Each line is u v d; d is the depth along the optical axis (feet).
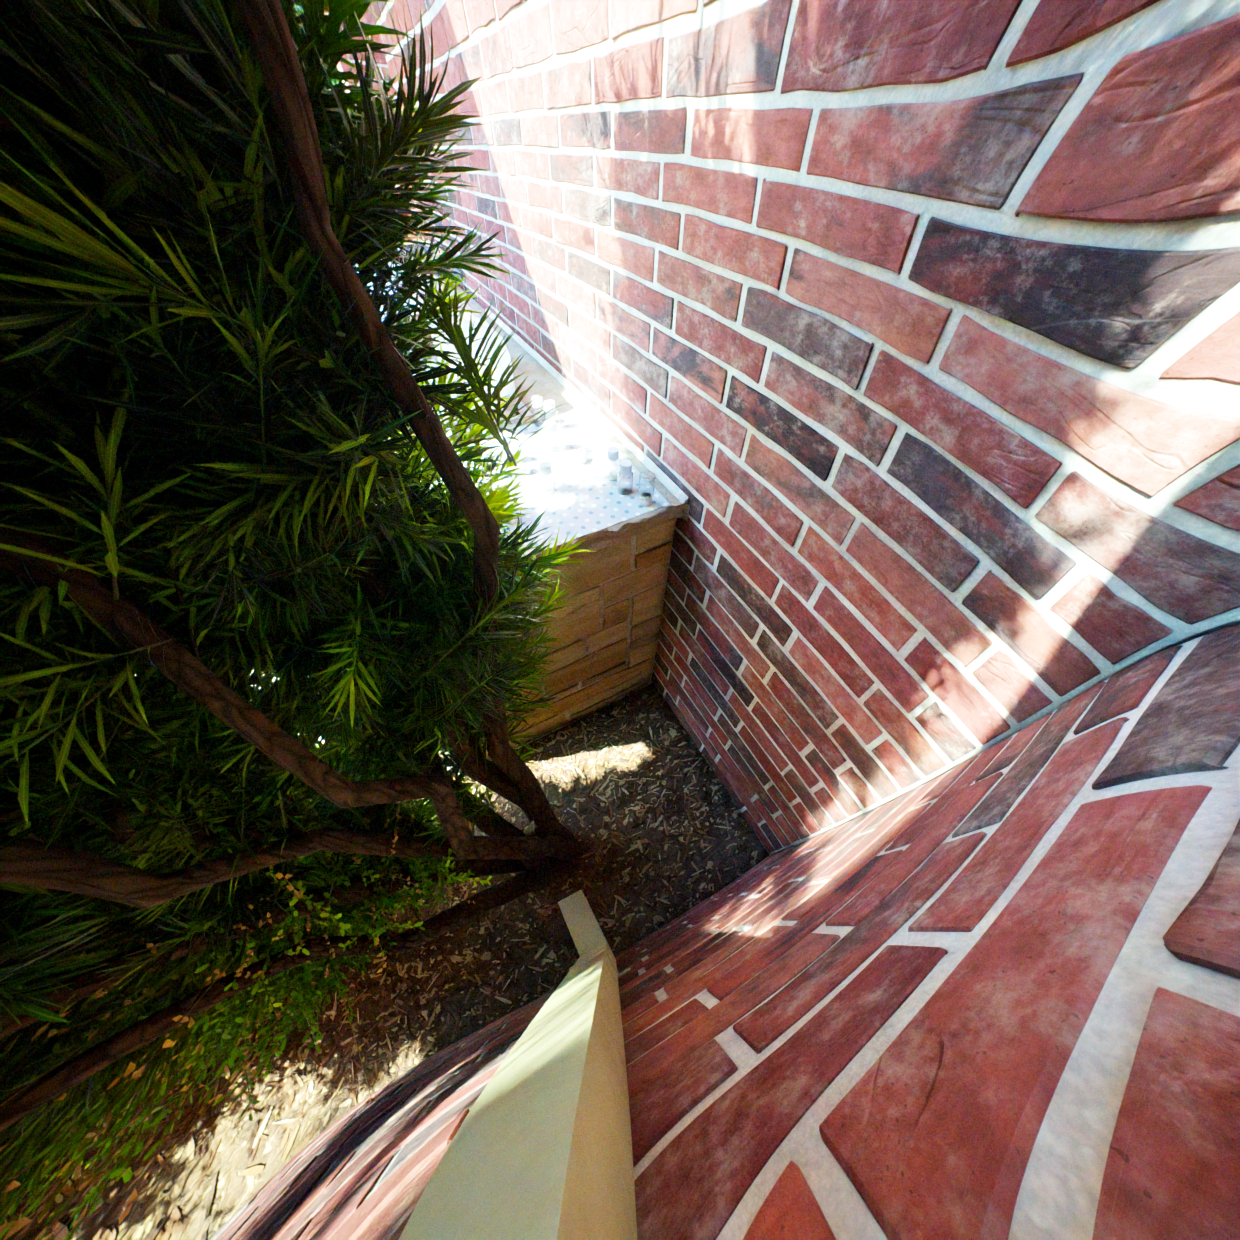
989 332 1.201
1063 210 0.941
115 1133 2.331
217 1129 3.046
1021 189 0.992
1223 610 0.962
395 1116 1.931
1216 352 0.848
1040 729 1.376
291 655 1.542
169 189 0.699
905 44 1.079
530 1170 0.383
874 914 0.980
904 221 1.259
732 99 1.569
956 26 1.002
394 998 3.562
